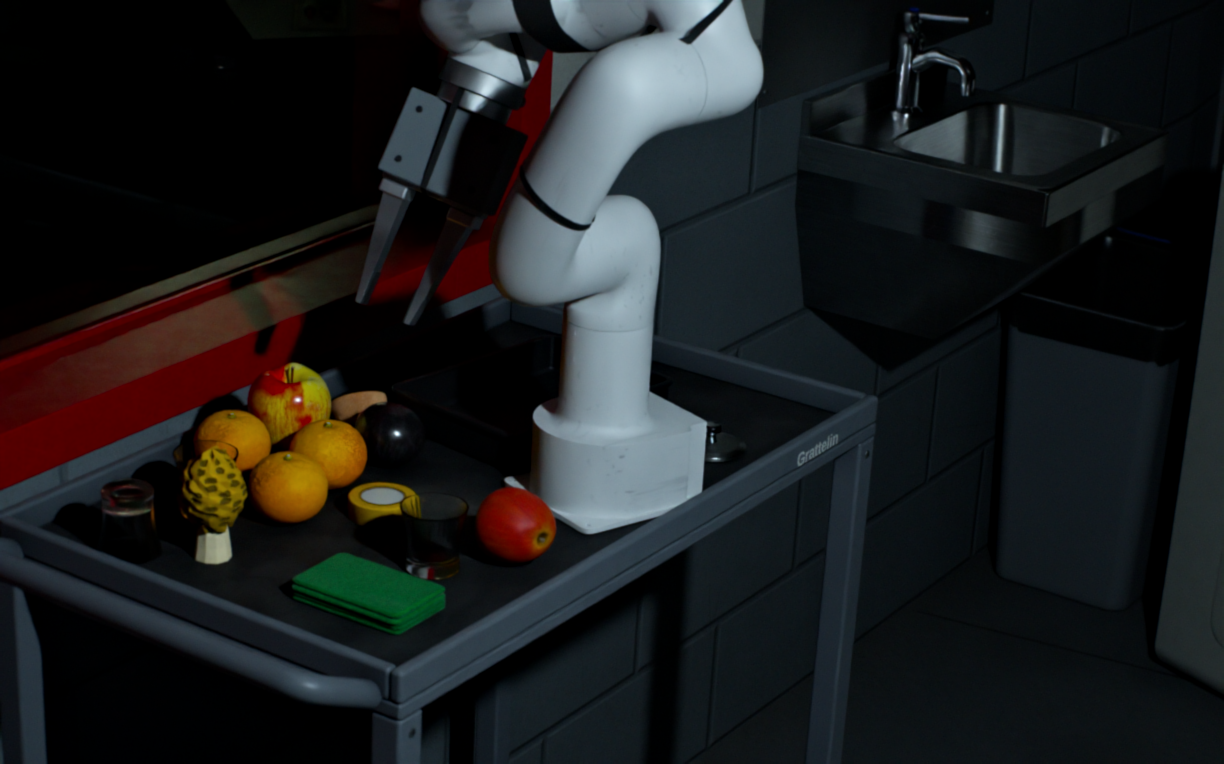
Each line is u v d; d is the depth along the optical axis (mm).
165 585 2124
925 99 3652
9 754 2307
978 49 3851
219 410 2580
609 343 2302
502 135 2315
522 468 2444
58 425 2368
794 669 3854
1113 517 4098
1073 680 3937
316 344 2667
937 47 3521
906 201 3389
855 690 3874
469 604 2180
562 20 2221
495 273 2227
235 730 2734
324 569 2184
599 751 3416
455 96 2314
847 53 3498
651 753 3541
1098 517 4114
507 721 2991
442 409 2469
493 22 2233
